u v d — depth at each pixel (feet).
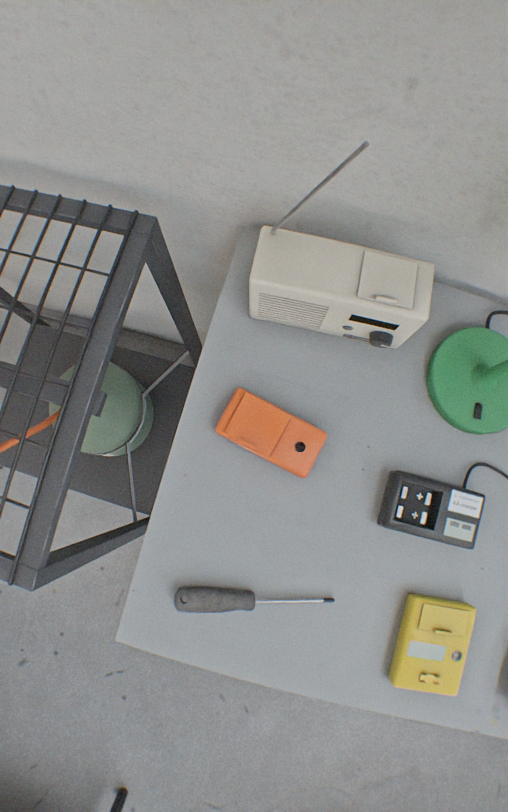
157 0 1.151
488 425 1.962
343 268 1.715
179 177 2.020
